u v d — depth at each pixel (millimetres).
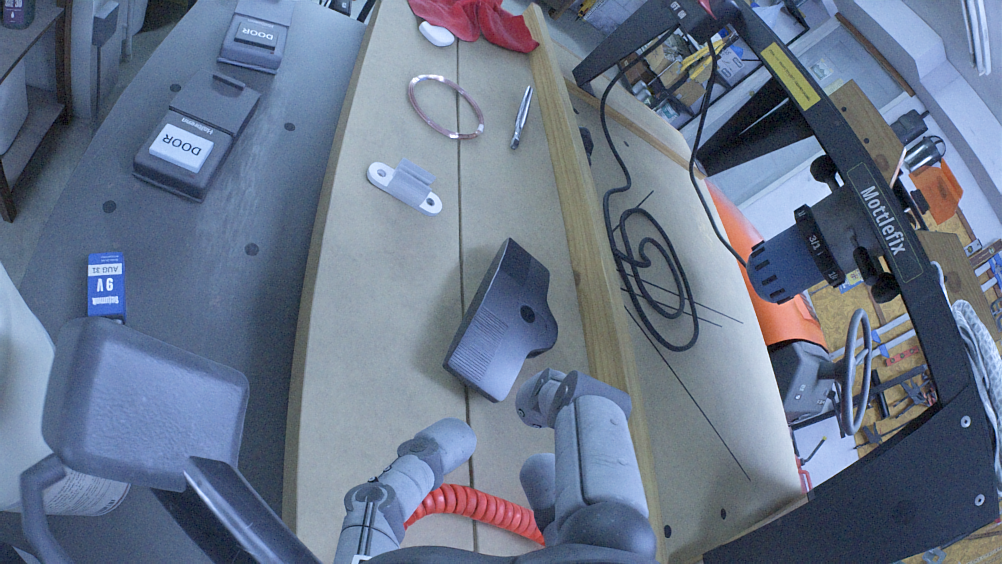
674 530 370
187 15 350
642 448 339
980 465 175
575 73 682
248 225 312
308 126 392
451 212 388
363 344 281
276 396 271
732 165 848
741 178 3329
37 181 783
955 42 1351
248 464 238
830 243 478
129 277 236
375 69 418
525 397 161
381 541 109
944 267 397
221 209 302
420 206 361
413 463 151
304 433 230
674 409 457
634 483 83
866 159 307
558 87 573
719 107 3540
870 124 508
